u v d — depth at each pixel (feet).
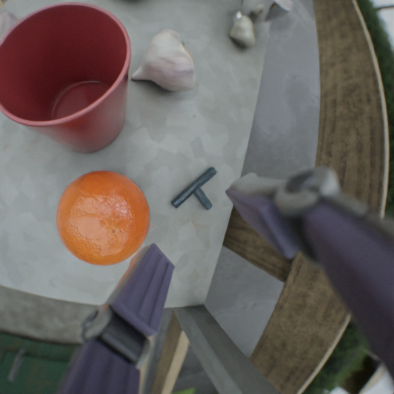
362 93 0.440
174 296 0.655
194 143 0.631
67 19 0.171
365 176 0.423
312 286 0.497
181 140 0.605
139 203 0.374
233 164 0.727
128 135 0.515
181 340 1.179
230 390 0.318
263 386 0.310
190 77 0.449
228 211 0.740
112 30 0.216
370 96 0.411
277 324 0.556
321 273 0.485
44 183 0.398
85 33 0.224
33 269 0.385
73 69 0.327
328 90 0.586
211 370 0.413
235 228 1.163
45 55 0.216
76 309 2.377
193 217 0.661
